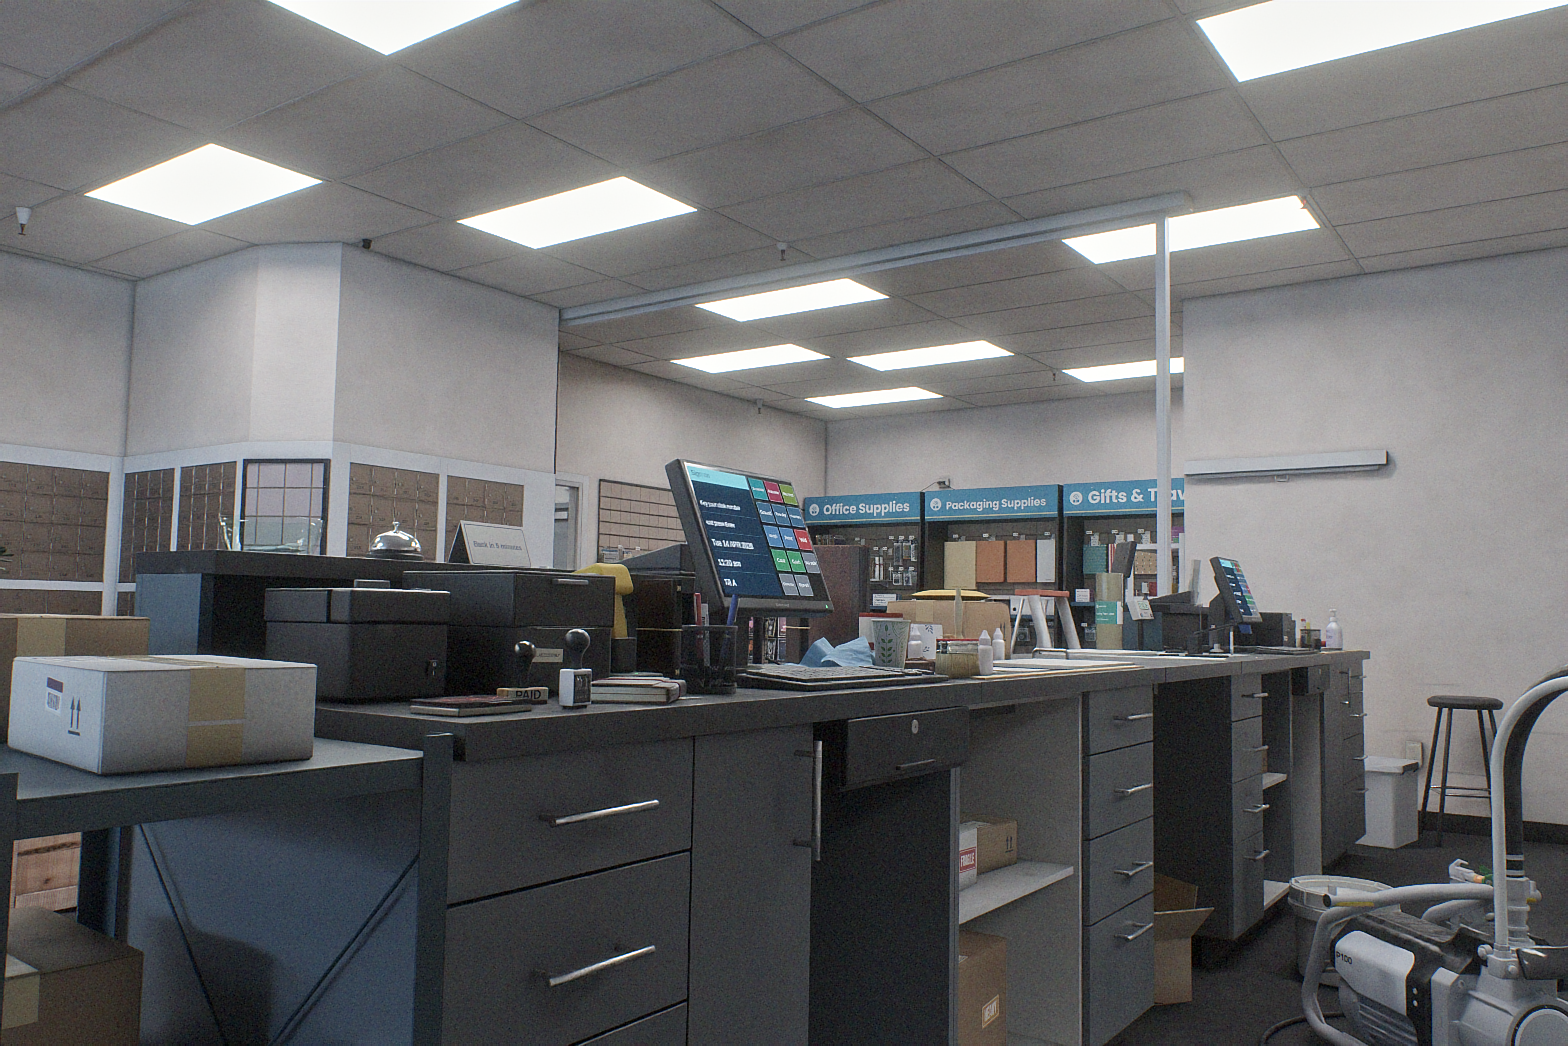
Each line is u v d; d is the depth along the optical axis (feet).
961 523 35.684
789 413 37.115
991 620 10.107
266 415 20.687
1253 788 12.571
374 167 17.180
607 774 4.590
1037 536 34.212
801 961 5.627
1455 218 18.502
